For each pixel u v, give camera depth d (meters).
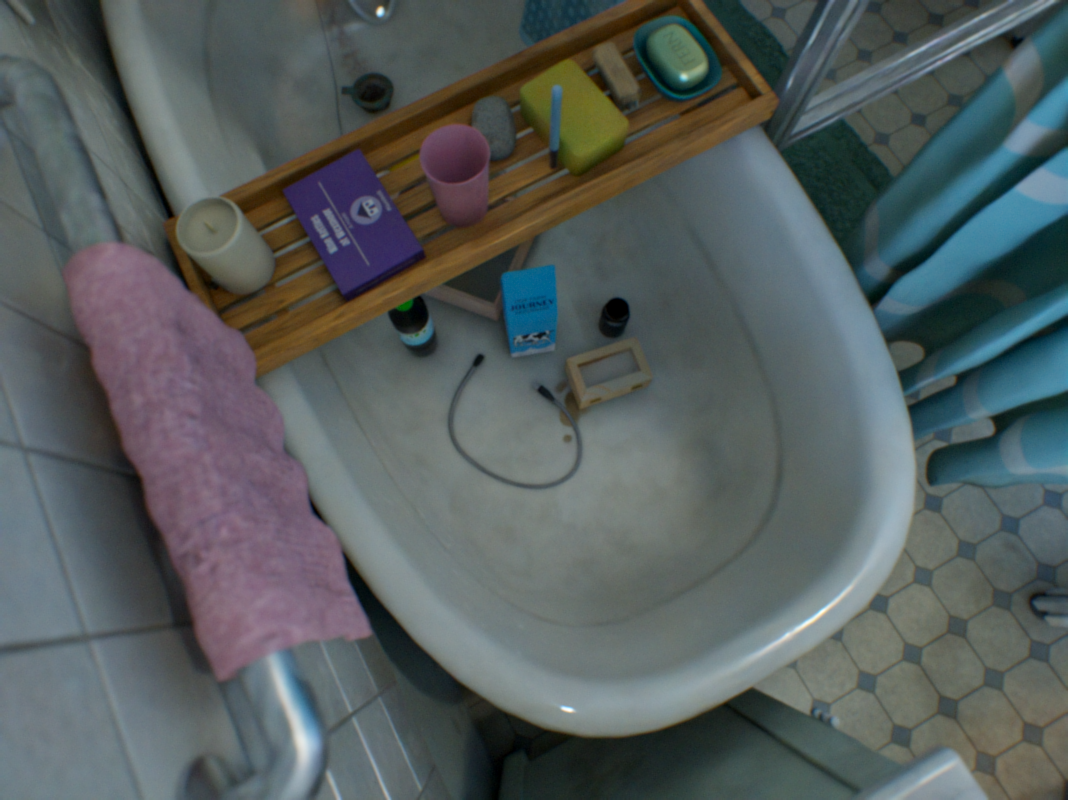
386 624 0.950
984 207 0.632
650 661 0.726
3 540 0.301
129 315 0.397
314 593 0.417
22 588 0.297
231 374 0.473
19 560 0.304
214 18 1.180
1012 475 0.874
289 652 0.360
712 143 0.822
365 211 0.790
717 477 1.077
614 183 0.790
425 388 1.195
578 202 0.786
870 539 0.706
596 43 0.877
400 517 0.829
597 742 0.998
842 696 1.192
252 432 0.475
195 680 0.392
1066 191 0.576
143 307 0.405
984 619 1.216
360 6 1.348
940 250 0.704
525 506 1.133
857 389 0.762
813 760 0.580
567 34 0.847
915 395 1.329
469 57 1.356
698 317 1.094
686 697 0.671
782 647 0.680
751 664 0.677
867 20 1.567
